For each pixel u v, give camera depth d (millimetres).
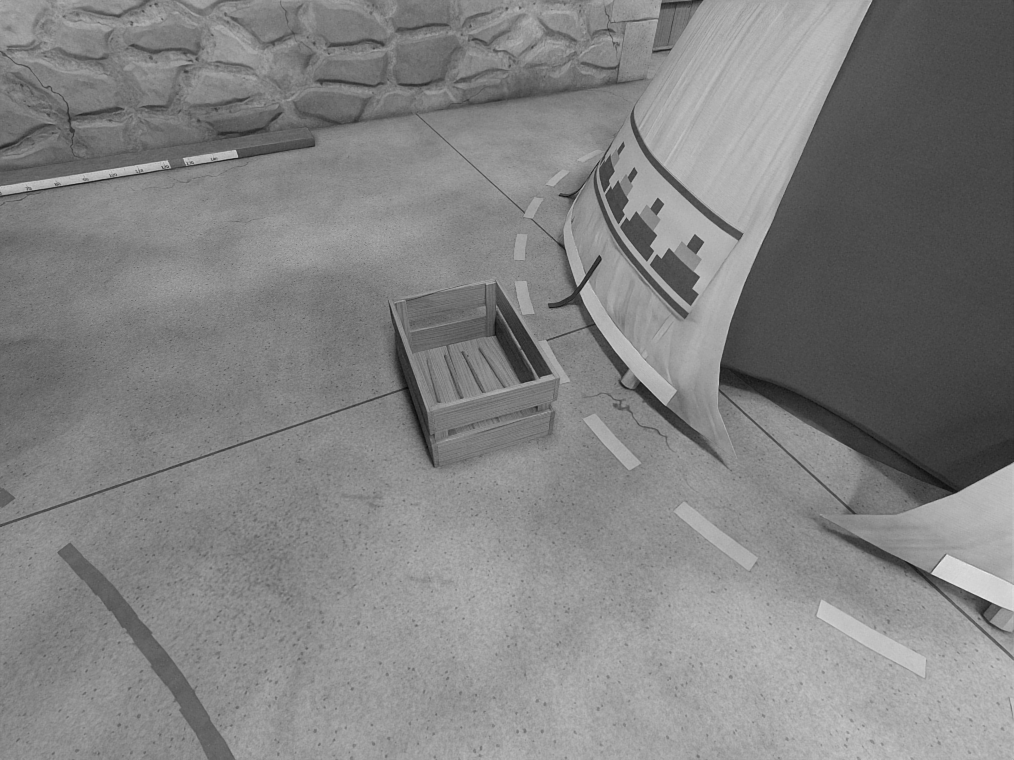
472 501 1109
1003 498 883
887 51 885
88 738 800
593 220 1608
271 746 798
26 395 1296
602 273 1478
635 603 964
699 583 993
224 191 2096
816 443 1241
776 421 1288
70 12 1941
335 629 920
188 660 880
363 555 1019
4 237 1816
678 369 1217
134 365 1380
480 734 815
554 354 1445
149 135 2299
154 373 1360
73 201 2010
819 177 1000
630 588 984
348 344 1457
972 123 884
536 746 805
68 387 1319
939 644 924
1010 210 892
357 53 2466
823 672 888
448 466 1172
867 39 894
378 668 878
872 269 1056
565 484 1145
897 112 924
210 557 1009
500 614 945
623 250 1399
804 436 1256
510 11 2663
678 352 1215
